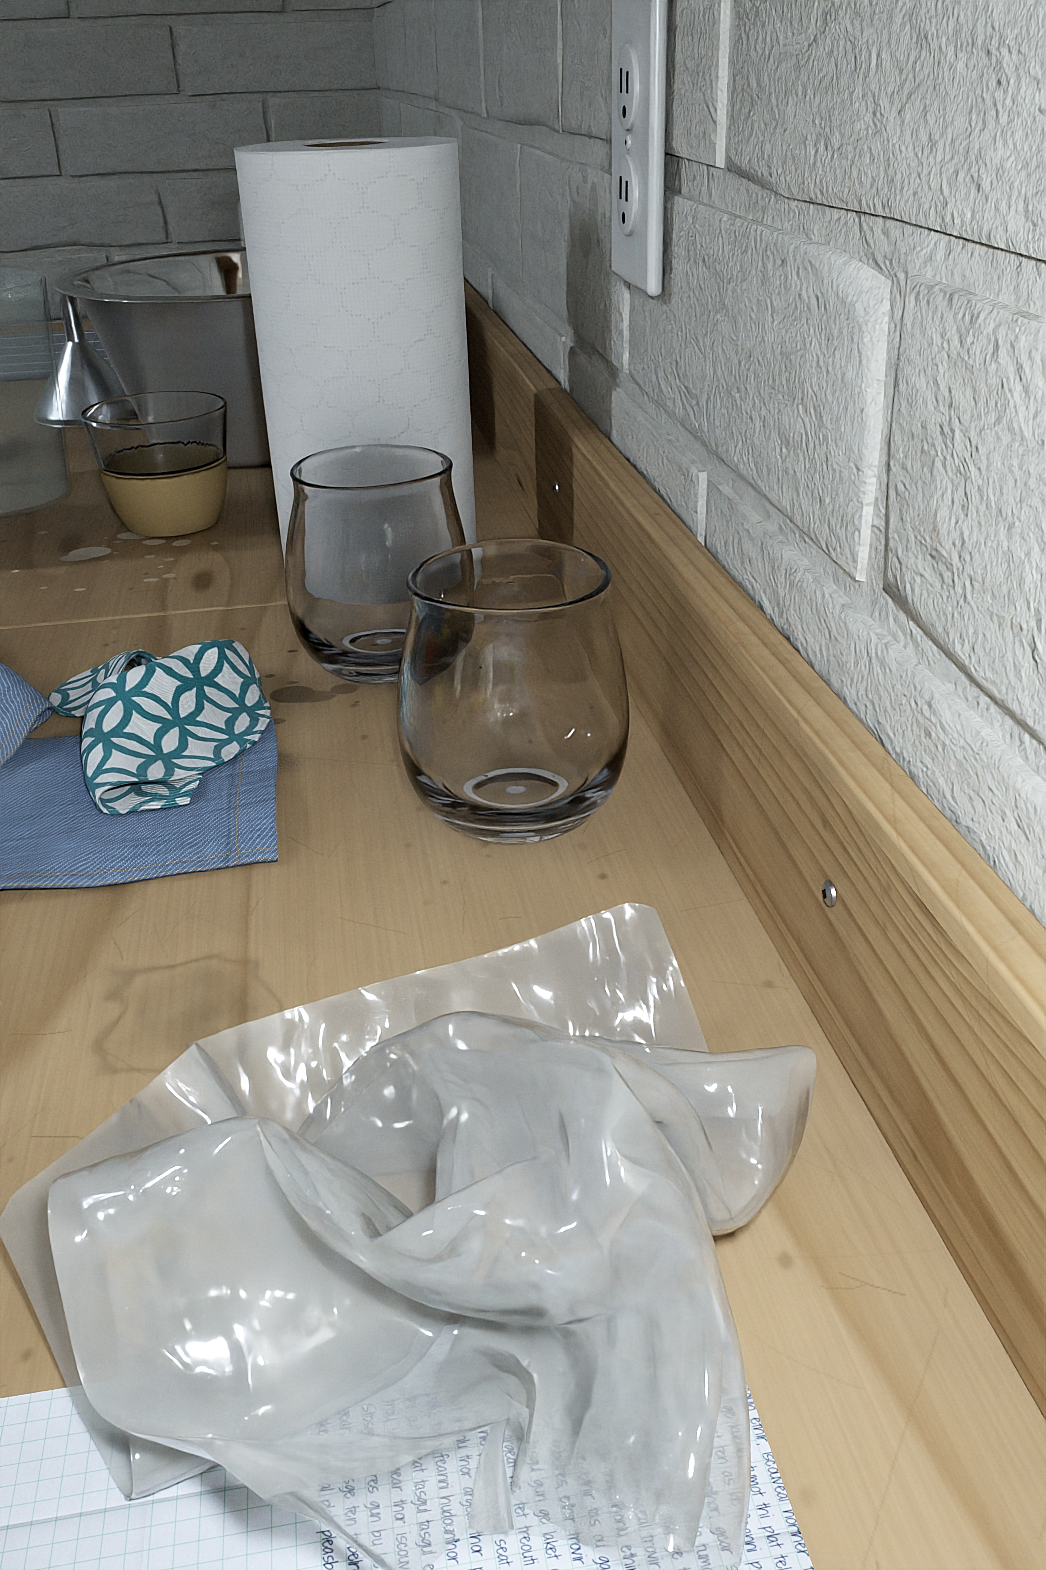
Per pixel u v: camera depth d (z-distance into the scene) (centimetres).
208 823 51.6
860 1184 35.3
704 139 48.9
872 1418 29.3
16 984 44.2
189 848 50.3
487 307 104.4
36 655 68.8
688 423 55.3
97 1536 27.5
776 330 44.0
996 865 32.8
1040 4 27.0
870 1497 27.8
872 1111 37.2
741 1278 32.8
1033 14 27.3
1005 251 30.1
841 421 39.5
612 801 53.6
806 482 42.8
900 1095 35.1
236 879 49.4
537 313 88.0
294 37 190.8
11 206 195.1
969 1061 30.8
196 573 79.0
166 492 82.3
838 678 41.7
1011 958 29.1
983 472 31.4
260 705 61.3
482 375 100.7
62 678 66.1
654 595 55.5
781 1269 33.0
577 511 69.9
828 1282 32.6
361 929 46.3
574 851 50.4
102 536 85.7
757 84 43.1
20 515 90.2
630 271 57.9
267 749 57.8
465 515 72.7
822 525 41.8
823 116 38.3
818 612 42.8
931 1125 33.3
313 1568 26.8
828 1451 28.7
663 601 54.1
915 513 35.1
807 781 39.5
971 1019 30.5
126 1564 27.0
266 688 64.3
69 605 75.0
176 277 108.3
